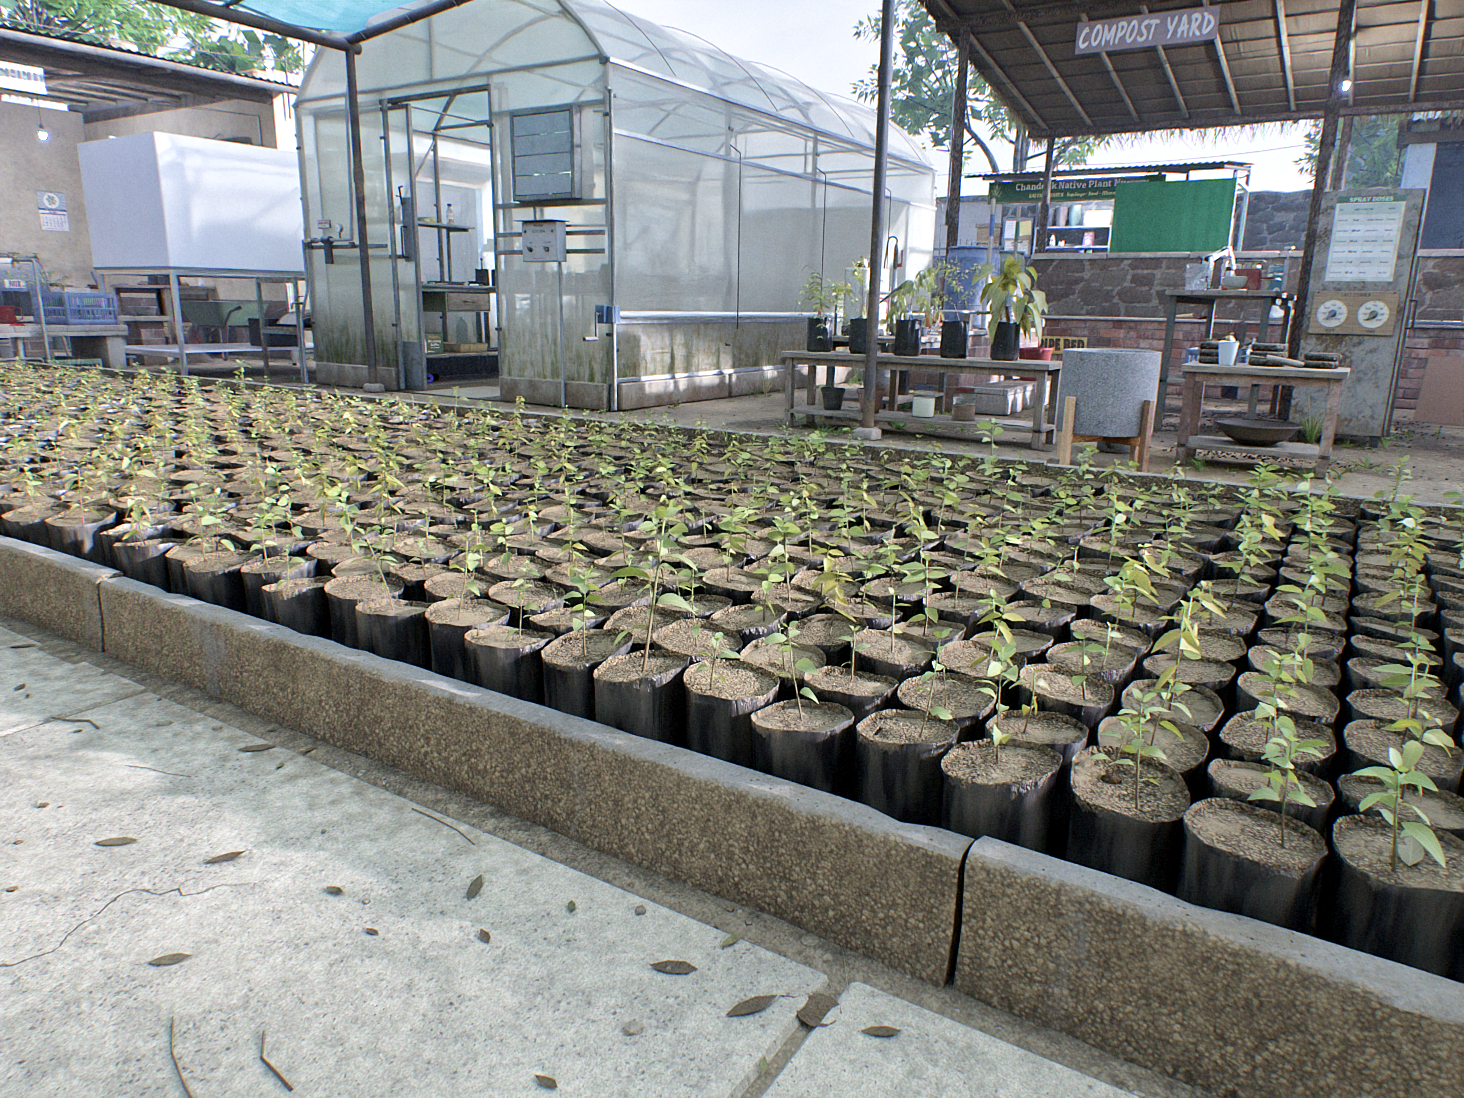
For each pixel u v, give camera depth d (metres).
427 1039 0.909
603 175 5.867
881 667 1.340
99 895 1.116
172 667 1.730
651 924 1.083
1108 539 2.070
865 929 1.033
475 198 8.814
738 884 1.118
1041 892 0.925
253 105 10.120
